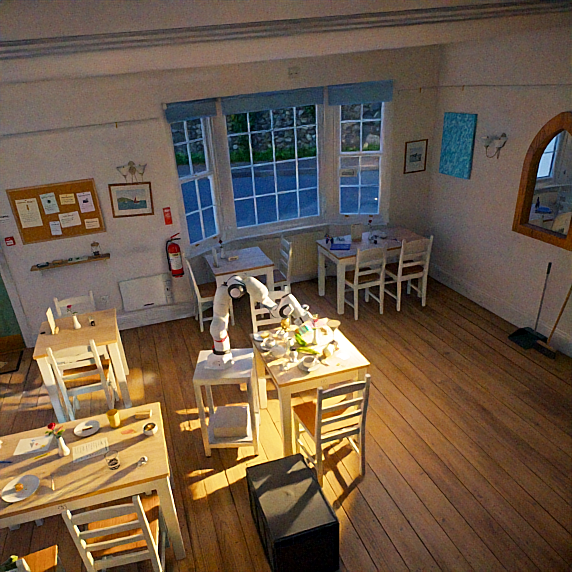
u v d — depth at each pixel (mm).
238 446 3726
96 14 913
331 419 3172
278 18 1282
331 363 3492
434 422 3934
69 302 4765
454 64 5336
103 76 4662
